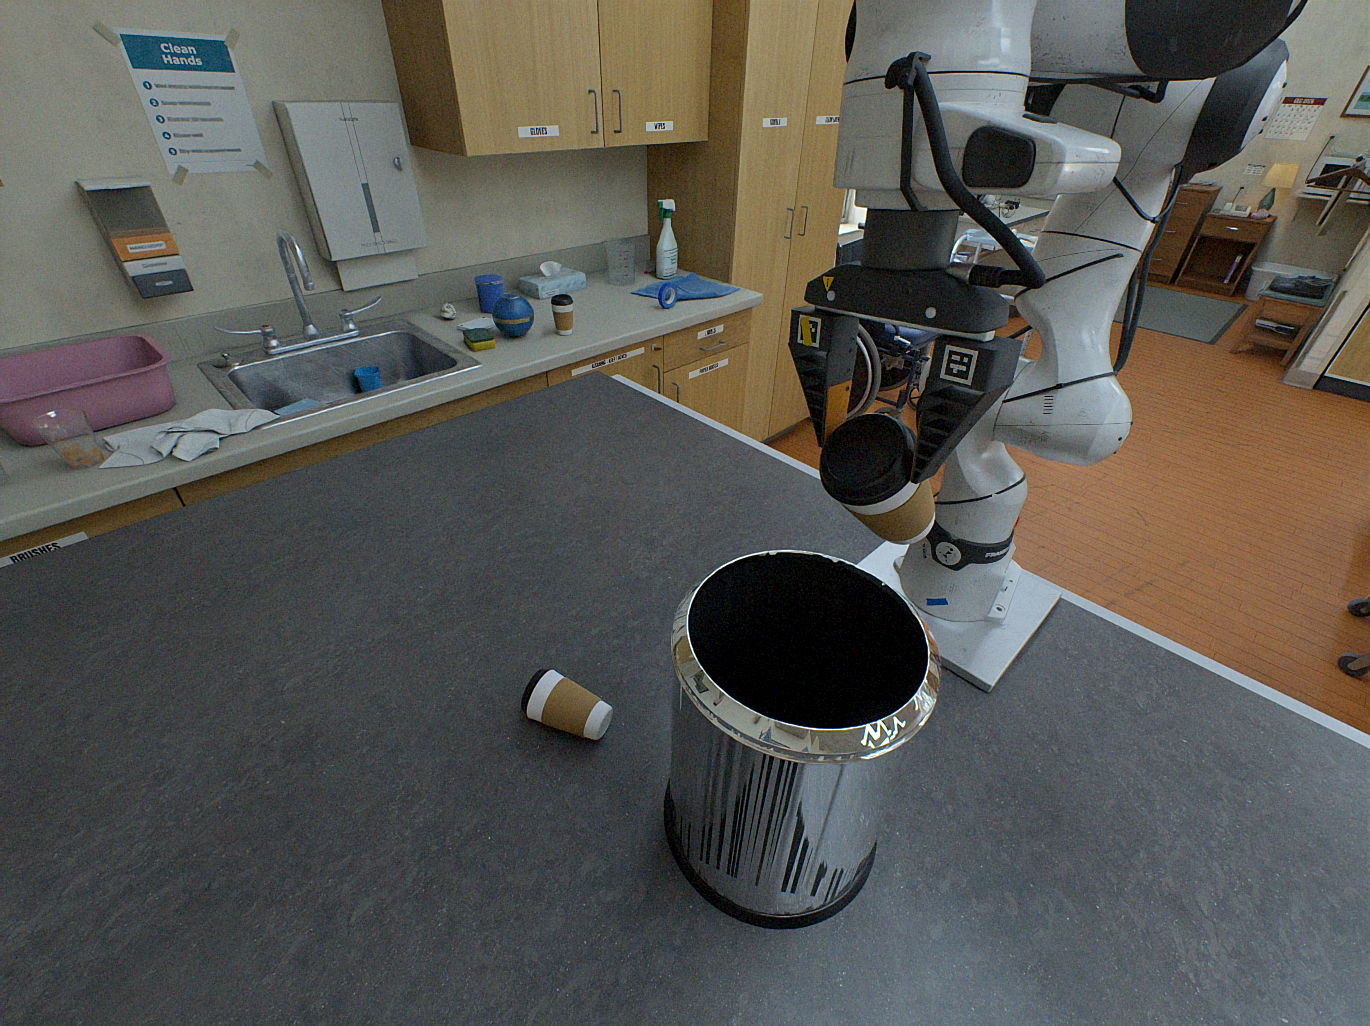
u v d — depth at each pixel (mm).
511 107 1649
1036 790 738
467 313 1991
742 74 1973
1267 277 5412
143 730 769
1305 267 5510
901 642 583
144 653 866
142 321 1559
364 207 1707
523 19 1577
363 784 720
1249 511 2800
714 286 2300
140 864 642
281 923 602
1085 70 319
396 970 574
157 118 1422
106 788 707
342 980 567
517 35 1583
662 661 881
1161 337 4685
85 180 1379
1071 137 256
